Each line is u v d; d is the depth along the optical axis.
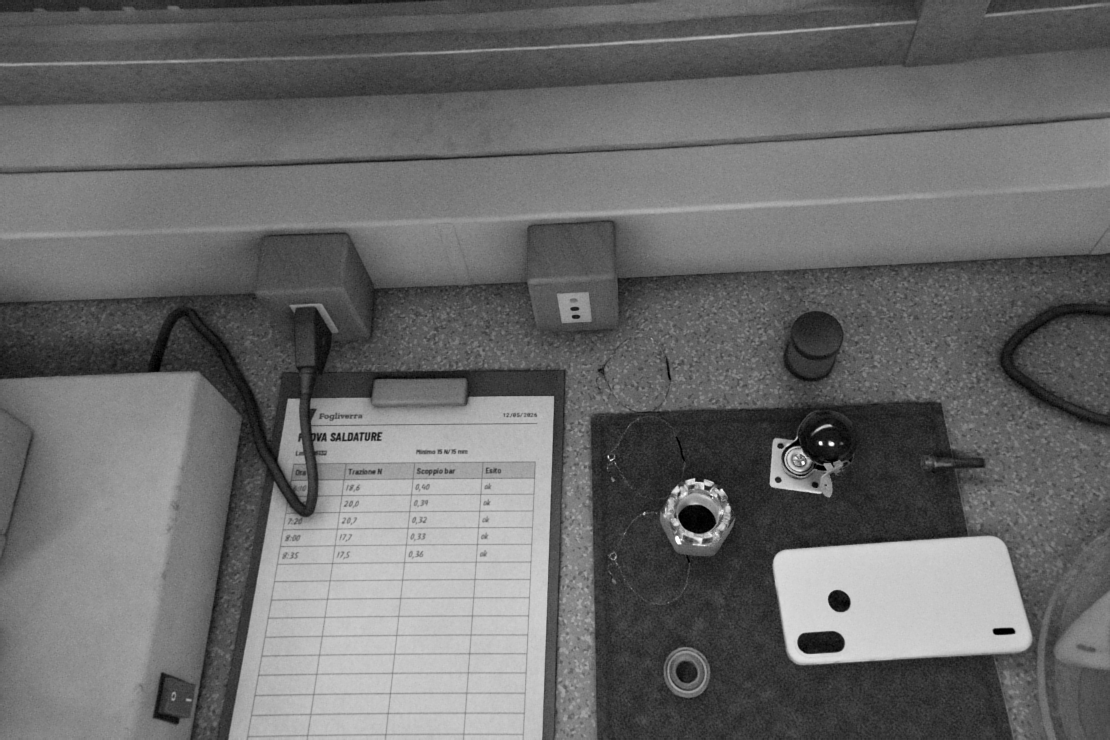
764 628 0.721
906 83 0.796
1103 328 0.808
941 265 0.840
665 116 0.798
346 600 0.747
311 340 0.770
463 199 0.778
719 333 0.826
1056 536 0.742
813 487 0.760
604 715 0.703
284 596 0.751
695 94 0.805
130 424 0.717
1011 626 0.703
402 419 0.805
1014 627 0.703
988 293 0.827
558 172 0.784
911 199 0.758
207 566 0.735
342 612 0.744
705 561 0.743
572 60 0.789
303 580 0.755
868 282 0.838
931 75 0.798
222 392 0.830
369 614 0.742
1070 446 0.770
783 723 0.695
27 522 0.691
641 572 0.742
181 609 0.694
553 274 0.753
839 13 0.772
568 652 0.726
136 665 0.647
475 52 0.780
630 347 0.825
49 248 0.800
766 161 0.776
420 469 0.786
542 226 0.772
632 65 0.795
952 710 0.693
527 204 0.773
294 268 0.769
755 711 0.699
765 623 0.722
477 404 0.807
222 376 0.836
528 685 0.714
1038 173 0.757
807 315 0.774
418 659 0.726
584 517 0.767
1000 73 0.794
